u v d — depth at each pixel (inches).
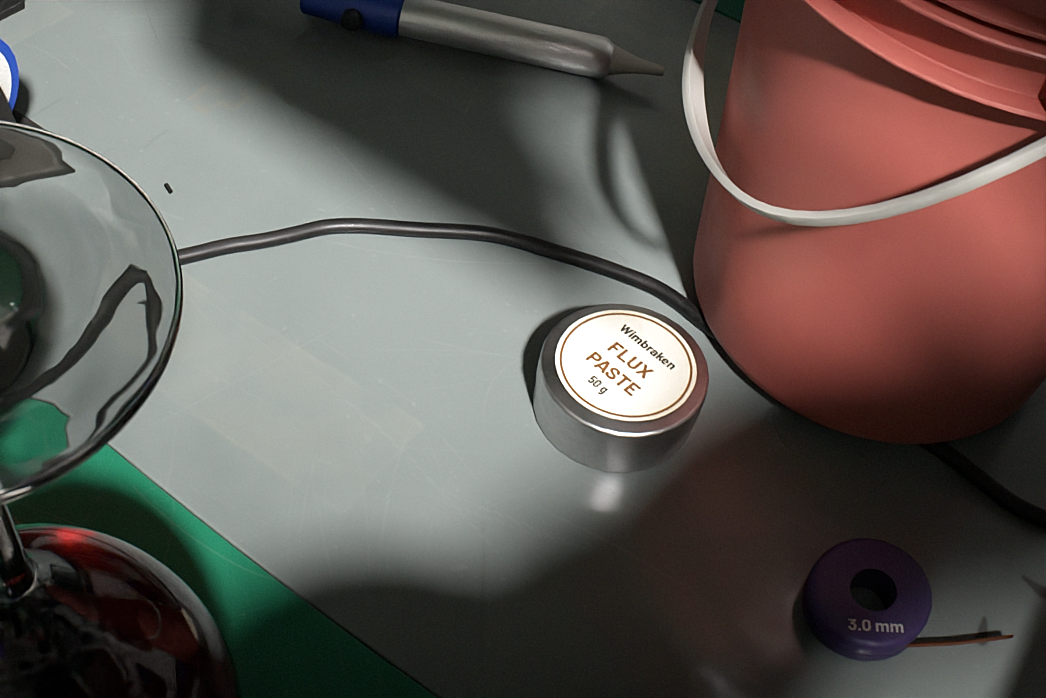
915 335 15.16
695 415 16.36
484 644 14.40
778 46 15.18
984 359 15.25
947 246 14.20
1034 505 15.67
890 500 16.08
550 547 15.54
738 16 24.84
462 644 14.39
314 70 23.01
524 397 17.49
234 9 24.32
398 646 14.34
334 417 17.09
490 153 21.49
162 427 16.77
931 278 14.56
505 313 18.72
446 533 15.68
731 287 17.32
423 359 17.97
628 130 22.10
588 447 16.32
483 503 16.06
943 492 16.16
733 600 14.90
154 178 20.62
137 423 16.79
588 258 19.35
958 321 14.83
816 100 14.65
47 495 15.70
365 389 17.50
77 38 23.39
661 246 19.92
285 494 16.04
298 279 19.07
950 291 14.57
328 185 20.71
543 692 13.88
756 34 15.83
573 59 22.77
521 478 16.40
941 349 15.18
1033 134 12.94
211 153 21.16
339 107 22.24
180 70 22.82
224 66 22.97
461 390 17.55
